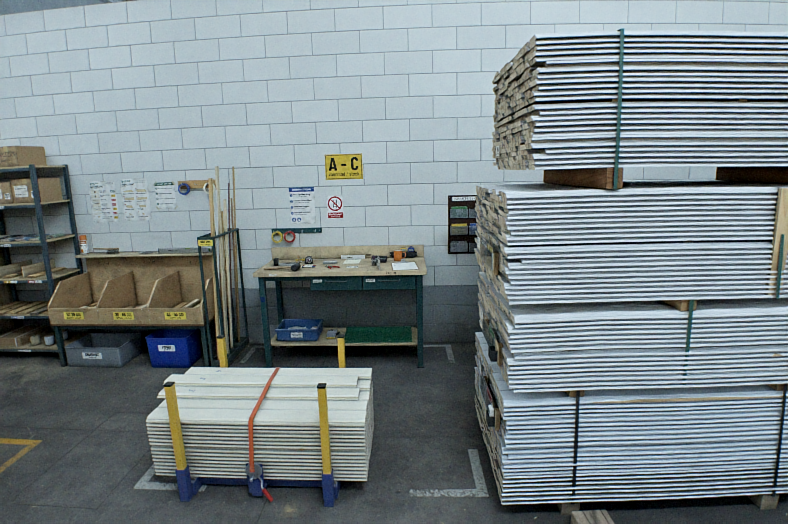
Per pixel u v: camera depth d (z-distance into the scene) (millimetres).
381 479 2539
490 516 2231
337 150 4218
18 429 3066
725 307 2057
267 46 4063
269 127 4208
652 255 2003
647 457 2129
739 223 1944
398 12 3953
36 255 4575
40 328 4584
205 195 4363
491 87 4041
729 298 1987
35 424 3135
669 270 2002
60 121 4287
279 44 4055
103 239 4503
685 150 1914
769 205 1949
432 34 3976
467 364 4020
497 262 2210
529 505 2294
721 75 1839
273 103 4161
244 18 4023
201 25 4052
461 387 3600
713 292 1990
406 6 3940
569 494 2176
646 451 2133
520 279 2043
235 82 4141
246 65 4105
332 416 2374
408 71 4049
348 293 4487
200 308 3922
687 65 1854
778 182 2297
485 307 2676
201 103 4191
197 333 4241
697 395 2104
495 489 2425
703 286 1998
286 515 2275
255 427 2350
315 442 2359
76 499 2380
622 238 2003
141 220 4444
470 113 4095
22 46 4159
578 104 1911
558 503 2257
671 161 1941
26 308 4347
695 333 2038
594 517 2063
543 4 3879
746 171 2533
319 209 4337
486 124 4107
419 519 2229
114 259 4508
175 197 4380
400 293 4461
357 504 2346
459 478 2526
